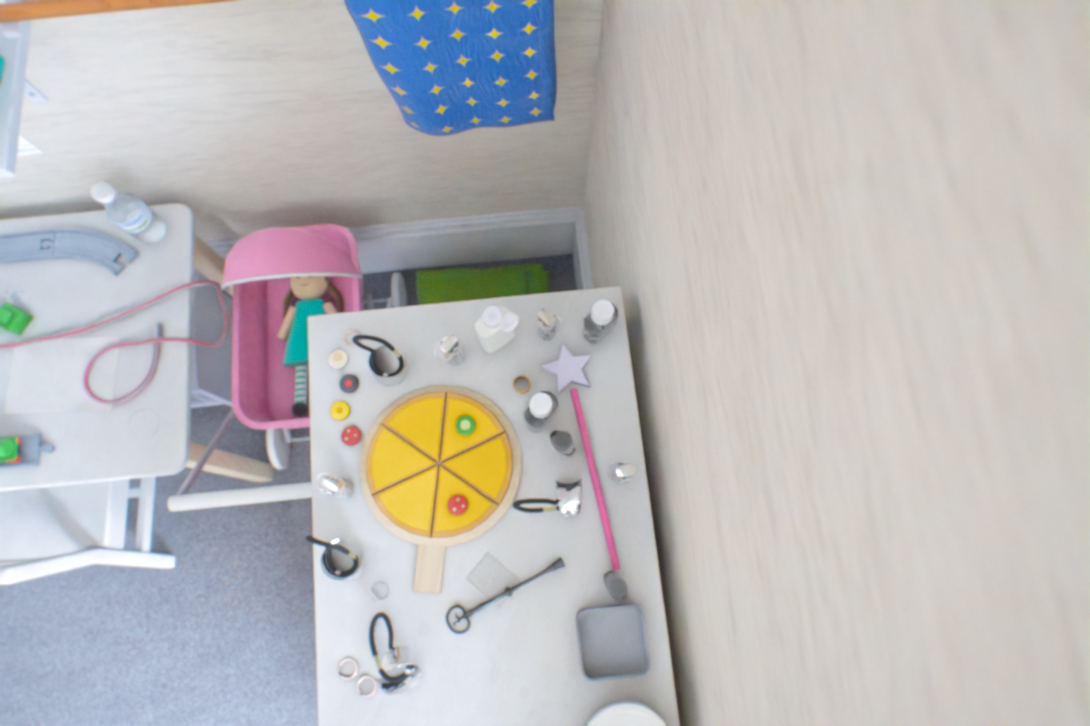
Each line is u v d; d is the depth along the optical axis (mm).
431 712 785
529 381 867
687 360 670
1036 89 193
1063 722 206
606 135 1065
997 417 224
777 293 413
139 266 1241
